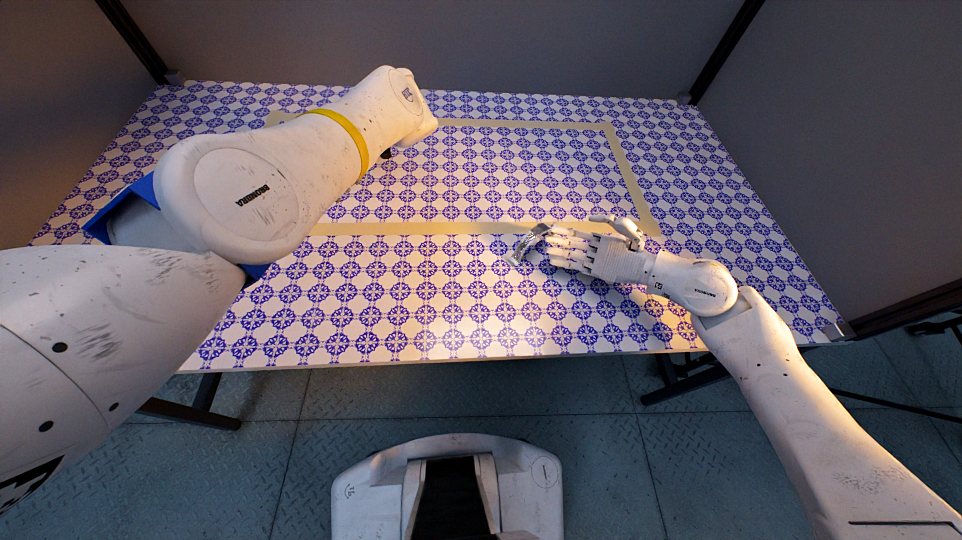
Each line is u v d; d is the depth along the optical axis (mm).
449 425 1175
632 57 919
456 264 646
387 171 767
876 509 270
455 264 646
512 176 792
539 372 1301
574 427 1205
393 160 789
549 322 596
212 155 201
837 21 652
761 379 400
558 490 780
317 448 1106
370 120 373
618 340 588
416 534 443
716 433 1233
